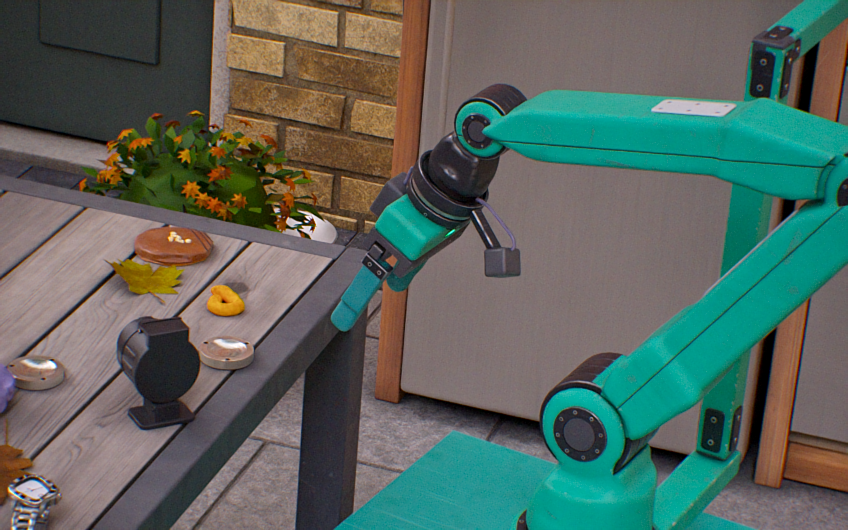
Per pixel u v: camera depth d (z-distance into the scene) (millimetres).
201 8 4448
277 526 3470
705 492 2309
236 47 4355
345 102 4333
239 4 4322
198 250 2470
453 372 3732
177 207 3675
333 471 2577
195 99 4522
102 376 2235
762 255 1971
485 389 3725
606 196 3544
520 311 3657
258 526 3466
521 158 3563
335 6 4269
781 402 3621
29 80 4617
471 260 3651
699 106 2004
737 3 3375
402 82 3618
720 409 2337
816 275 1954
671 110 2000
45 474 2067
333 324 2419
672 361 2042
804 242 1949
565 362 3666
